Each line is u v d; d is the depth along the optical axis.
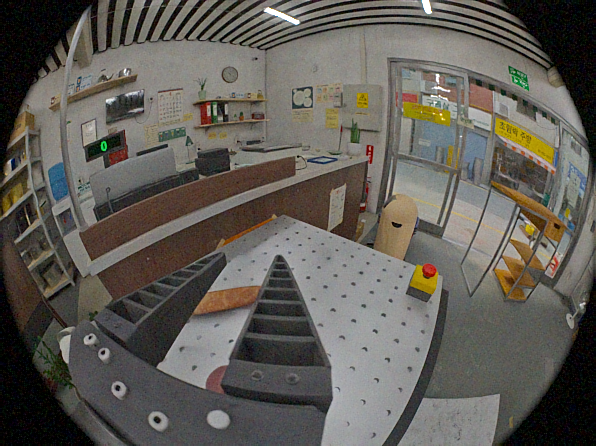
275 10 1.135
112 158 1.168
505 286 1.009
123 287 0.373
